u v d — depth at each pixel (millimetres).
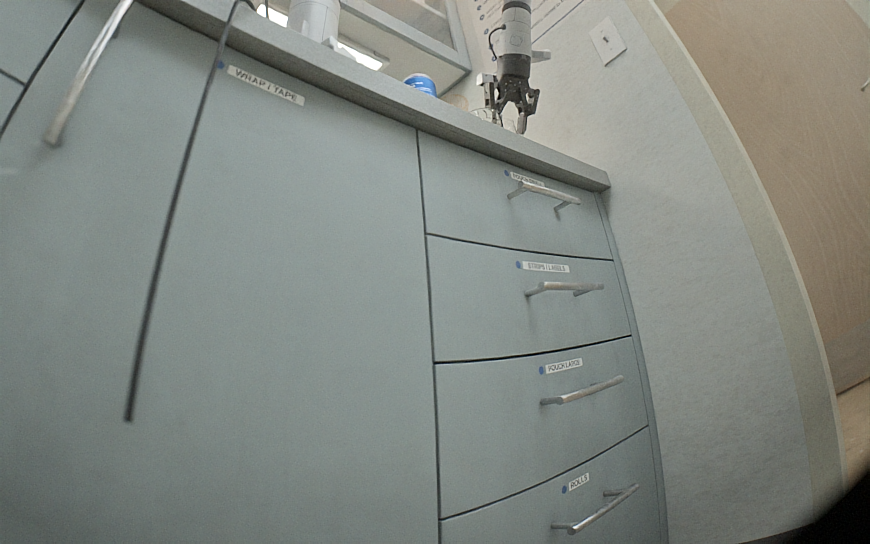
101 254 249
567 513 221
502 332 396
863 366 371
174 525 124
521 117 869
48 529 76
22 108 278
